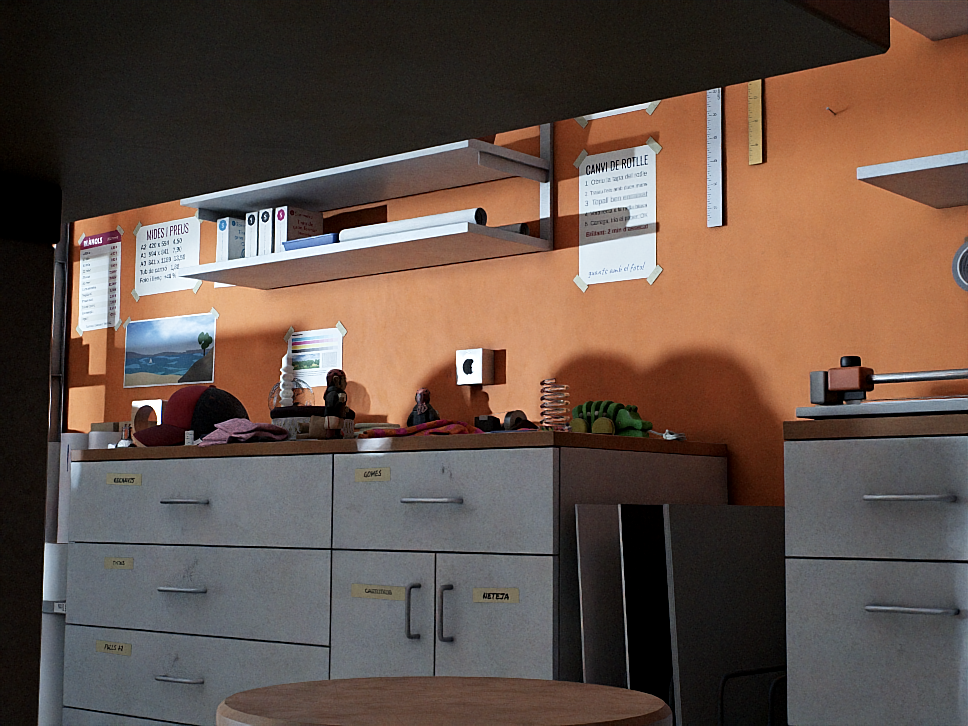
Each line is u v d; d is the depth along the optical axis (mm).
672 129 3328
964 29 2871
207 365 4302
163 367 4433
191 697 3304
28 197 778
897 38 2995
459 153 3374
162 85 606
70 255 4790
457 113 645
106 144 703
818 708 2333
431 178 3624
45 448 771
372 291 3895
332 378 3161
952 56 2916
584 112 642
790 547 2387
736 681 2650
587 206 3462
